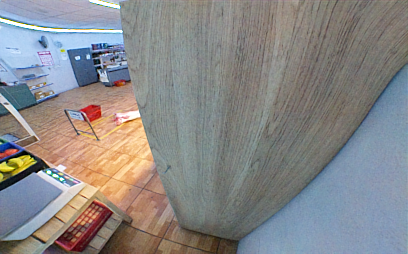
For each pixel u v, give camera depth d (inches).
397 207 5.90
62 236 32.03
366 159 8.50
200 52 10.06
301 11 6.80
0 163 29.58
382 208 6.42
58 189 25.12
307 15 6.84
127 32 10.30
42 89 162.18
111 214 40.61
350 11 6.10
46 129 98.20
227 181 19.02
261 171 16.06
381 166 7.16
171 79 12.03
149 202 53.51
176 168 20.31
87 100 157.04
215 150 15.87
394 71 7.03
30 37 134.65
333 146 11.64
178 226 45.38
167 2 8.28
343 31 6.73
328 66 8.25
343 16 6.30
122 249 36.06
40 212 20.83
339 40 7.10
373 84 7.85
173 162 19.56
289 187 16.61
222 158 16.38
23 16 93.30
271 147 13.60
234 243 40.03
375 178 7.33
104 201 33.28
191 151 17.06
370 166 7.98
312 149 12.46
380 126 7.89
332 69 8.27
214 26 8.72
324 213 10.92
